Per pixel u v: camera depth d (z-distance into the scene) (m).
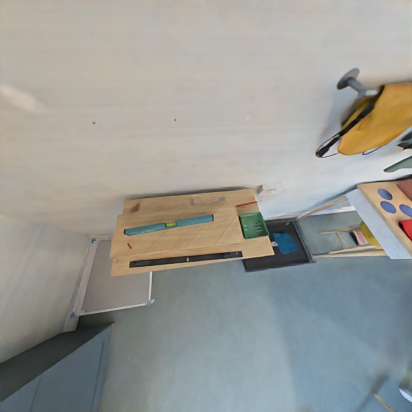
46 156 0.429
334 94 0.362
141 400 0.900
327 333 1.101
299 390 0.949
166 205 0.670
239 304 1.170
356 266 1.356
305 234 1.495
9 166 0.446
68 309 1.035
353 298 1.224
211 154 0.511
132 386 0.927
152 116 0.356
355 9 0.233
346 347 1.065
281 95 0.348
